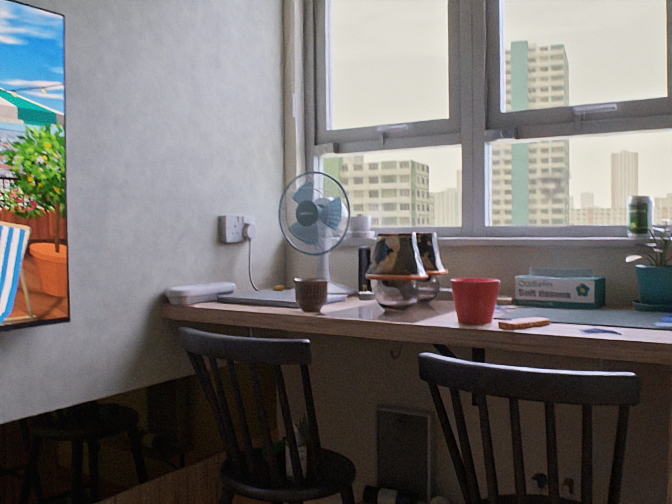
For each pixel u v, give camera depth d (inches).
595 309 65.53
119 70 70.12
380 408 84.83
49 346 63.52
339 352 91.17
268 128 91.72
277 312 67.34
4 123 56.65
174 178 77.09
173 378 77.31
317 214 80.83
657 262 65.23
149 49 73.55
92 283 67.67
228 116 84.78
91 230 67.49
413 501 79.81
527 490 77.38
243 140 87.32
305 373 60.39
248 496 64.61
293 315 65.32
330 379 92.15
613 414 71.81
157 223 75.00
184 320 78.73
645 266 63.98
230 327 85.63
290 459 66.35
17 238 57.88
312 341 93.59
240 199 86.98
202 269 81.20
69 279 65.36
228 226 83.52
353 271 89.46
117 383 70.46
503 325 54.86
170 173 76.55
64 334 64.92
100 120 68.20
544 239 74.16
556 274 70.42
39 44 59.31
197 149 80.19
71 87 65.18
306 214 81.53
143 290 73.39
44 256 60.17
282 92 94.29
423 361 52.30
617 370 71.44
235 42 85.68
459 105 83.17
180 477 80.75
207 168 81.70
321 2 93.89
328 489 64.80
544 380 45.43
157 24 74.46
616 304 70.78
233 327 86.12
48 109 60.25
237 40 86.00
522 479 48.76
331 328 62.92
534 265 76.06
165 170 75.90
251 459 65.07
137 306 72.69
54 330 63.97
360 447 89.87
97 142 67.94
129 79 71.28
